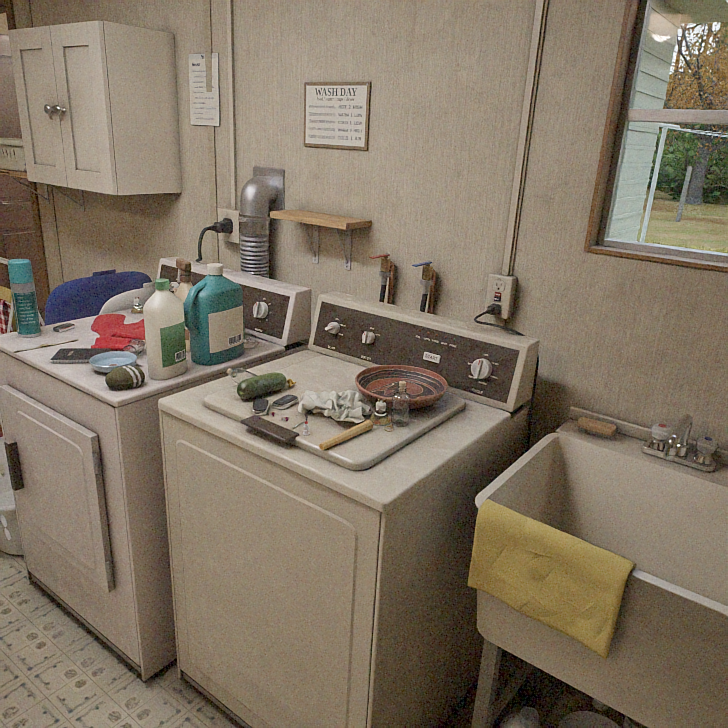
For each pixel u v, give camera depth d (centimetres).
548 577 119.0
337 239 205.0
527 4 151.1
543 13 148.9
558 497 163.5
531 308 170.1
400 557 124.0
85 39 210.8
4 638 196.4
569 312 164.0
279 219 218.5
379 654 127.4
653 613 109.3
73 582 193.9
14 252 415.9
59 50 221.3
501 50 157.6
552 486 162.6
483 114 164.6
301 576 134.0
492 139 164.8
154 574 173.5
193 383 167.6
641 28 143.1
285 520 132.5
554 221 160.4
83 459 162.8
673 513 147.0
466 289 180.7
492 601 131.8
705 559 144.6
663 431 157.0
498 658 141.6
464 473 139.6
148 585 172.7
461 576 154.7
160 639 181.8
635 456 150.8
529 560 120.5
